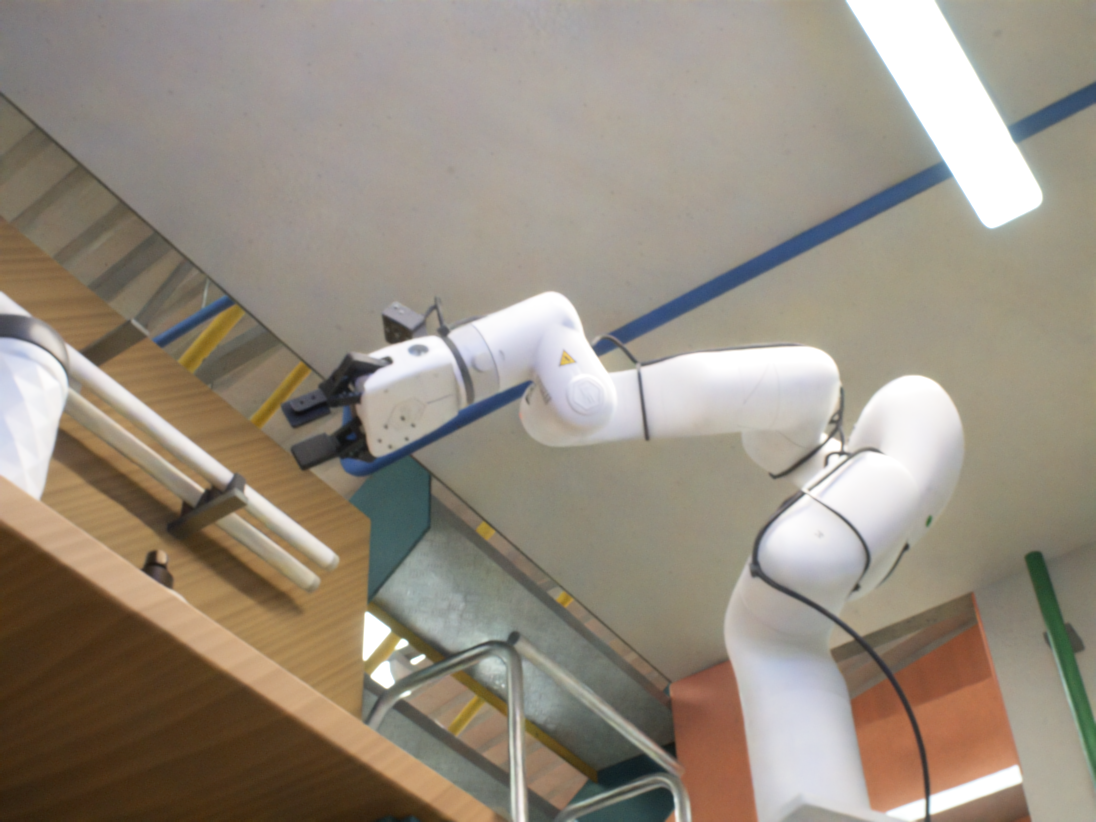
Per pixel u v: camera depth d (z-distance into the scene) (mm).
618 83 2054
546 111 2082
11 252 1882
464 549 2705
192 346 3335
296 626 2064
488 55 2014
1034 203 2121
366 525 2327
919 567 2852
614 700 3073
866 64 2045
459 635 2891
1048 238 2279
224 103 2051
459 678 2952
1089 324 2412
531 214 2210
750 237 2257
